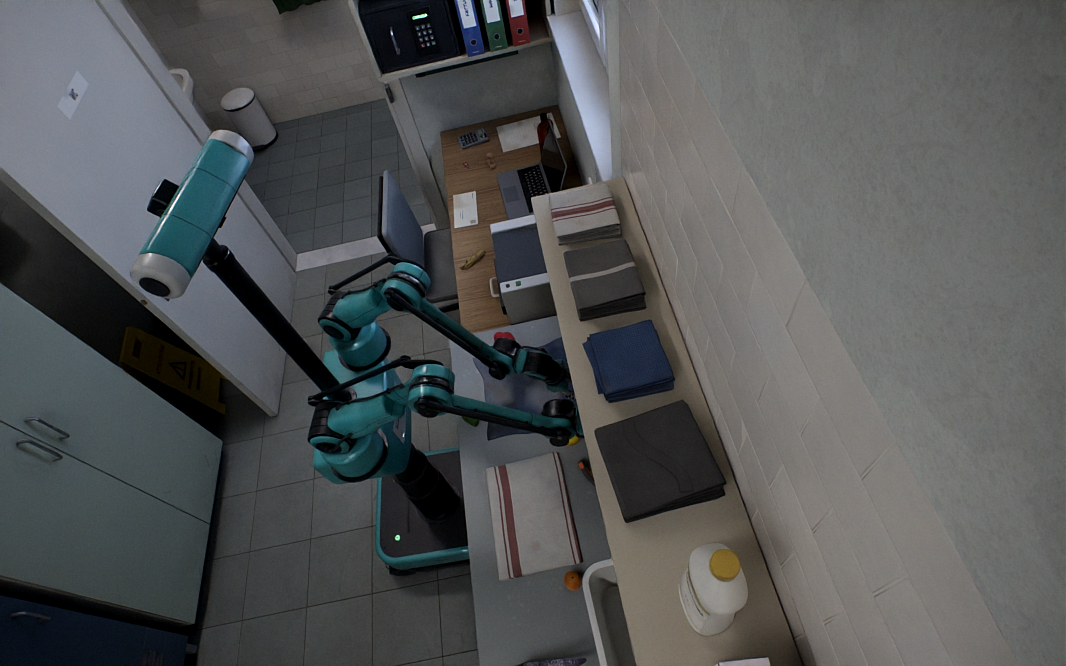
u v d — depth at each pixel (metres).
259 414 3.152
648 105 1.197
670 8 0.931
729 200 0.848
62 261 2.821
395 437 1.759
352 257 3.695
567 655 1.509
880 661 0.674
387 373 1.782
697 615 0.922
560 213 1.529
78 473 2.068
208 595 2.656
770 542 0.995
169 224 1.015
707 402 1.226
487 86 2.903
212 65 4.196
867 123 0.489
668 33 0.968
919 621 0.572
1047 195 0.336
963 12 0.368
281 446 3.024
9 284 2.512
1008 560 0.431
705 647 0.985
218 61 4.180
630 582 1.057
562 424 1.376
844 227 0.557
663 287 1.402
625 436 1.160
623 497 1.091
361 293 1.554
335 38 4.180
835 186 0.558
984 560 0.457
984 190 0.381
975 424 0.435
